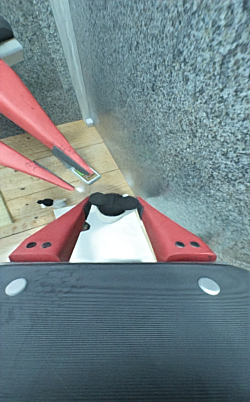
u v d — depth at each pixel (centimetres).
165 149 20.2
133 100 21.5
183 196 22.0
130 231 49.6
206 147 13.8
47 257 6.0
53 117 51.8
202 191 17.4
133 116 23.9
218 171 13.9
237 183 12.7
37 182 51.5
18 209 49.3
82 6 21.5
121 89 23.1
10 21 26.3
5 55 7.3
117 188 52.5
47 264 5.1
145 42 14.2
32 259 6.0
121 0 14.4
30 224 48.5
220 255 20.7
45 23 28.0
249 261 16.0
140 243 49.0
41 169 8.7
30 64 33.8
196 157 15.6
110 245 48.4
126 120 27.1
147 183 33.7
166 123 17.3
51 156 53.8
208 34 9.3
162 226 8.0
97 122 48.9
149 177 30.7
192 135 14.6
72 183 52.1
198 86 11.6
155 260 48.1
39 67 35.0
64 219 8.8
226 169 13.0
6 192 50.3
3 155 7.5
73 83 40.9
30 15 26.4
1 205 47.9
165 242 6.7
